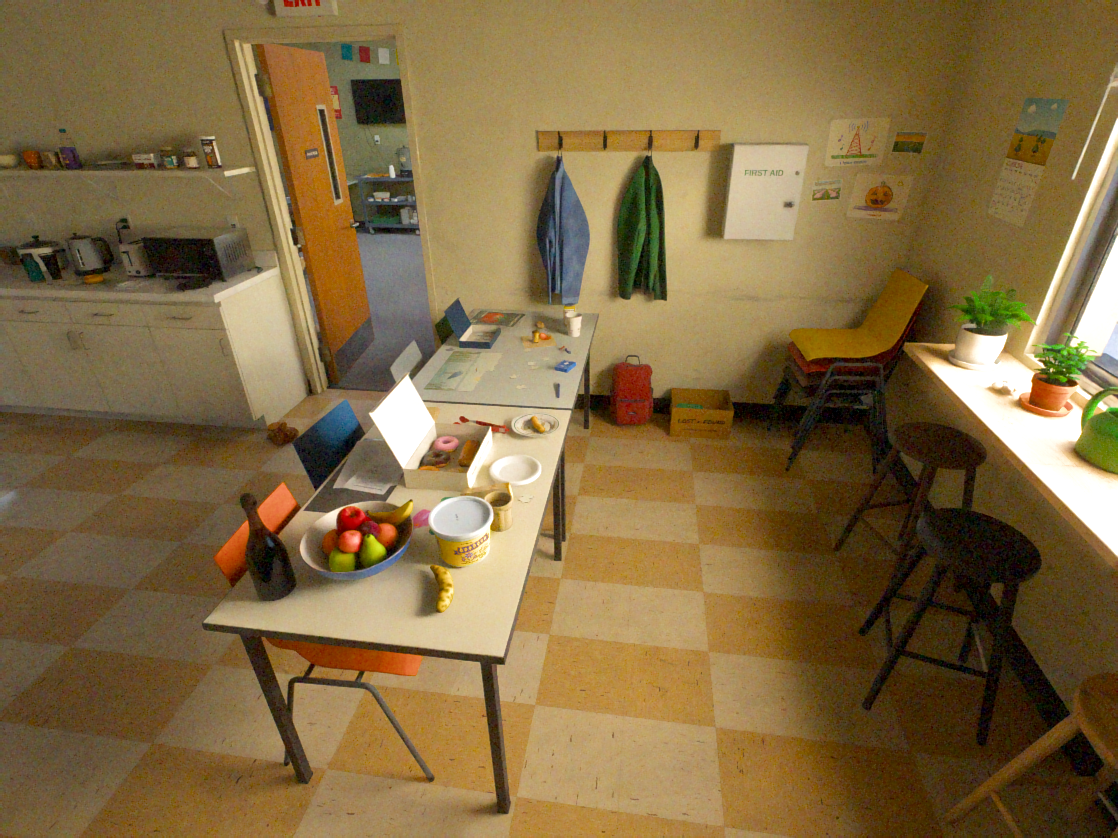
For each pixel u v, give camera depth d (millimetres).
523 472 1939
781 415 3745
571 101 3058
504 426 2169
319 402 4051
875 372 3052
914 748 1869
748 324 3494
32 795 1773
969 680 2083
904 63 2781
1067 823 1667
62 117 3480
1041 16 2197
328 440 2178
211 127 3385
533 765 1835
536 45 2959
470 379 2600
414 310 5783
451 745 1895
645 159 3085
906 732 1916
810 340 3141
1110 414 1549
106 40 3238
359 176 8800
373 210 9356
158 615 2389
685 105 2993
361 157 8986
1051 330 2097
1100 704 1282
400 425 1903
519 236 3435
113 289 3316
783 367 3592
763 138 3015
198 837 1667
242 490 3147
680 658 2178
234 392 3510
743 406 3753
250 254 3593
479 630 1378
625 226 3268
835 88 2867
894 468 3213
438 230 3487
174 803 1748
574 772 1815
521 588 1494
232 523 2903
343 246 4398
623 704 2016
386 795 1762
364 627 1390
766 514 2917
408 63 3080
